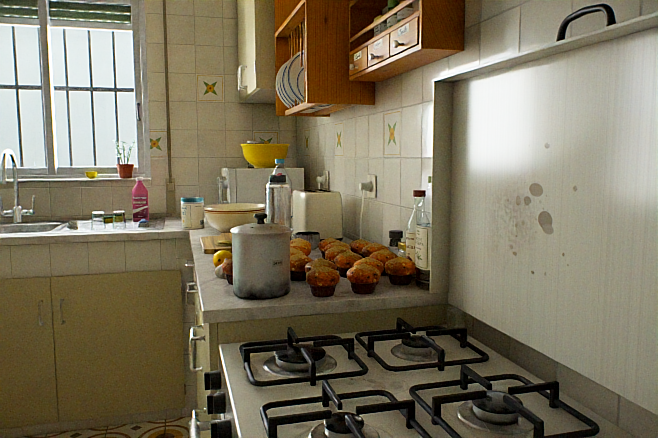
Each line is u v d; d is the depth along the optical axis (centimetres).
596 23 89.6
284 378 99.7
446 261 129.4
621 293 79.3
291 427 81.7
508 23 113.1
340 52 184.7
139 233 240.7
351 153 217.4
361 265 132.0
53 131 290.8
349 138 219.3
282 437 78.8
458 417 84.6
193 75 298.7
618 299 79.9
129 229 252.9
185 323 254.1
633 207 76.7
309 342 119.0
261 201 262.3
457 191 124.9
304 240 174.5
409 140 162.9
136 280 244.5
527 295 100.9
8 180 279.0
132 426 249.8
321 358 103.8
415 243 143.7
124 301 244.1
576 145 87.3
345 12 183.7
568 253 89.9
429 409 83.8
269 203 186.5
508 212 105.9
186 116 299.9
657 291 73.3
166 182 300.3
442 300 132.7
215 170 306.9
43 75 286.8
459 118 123.0
